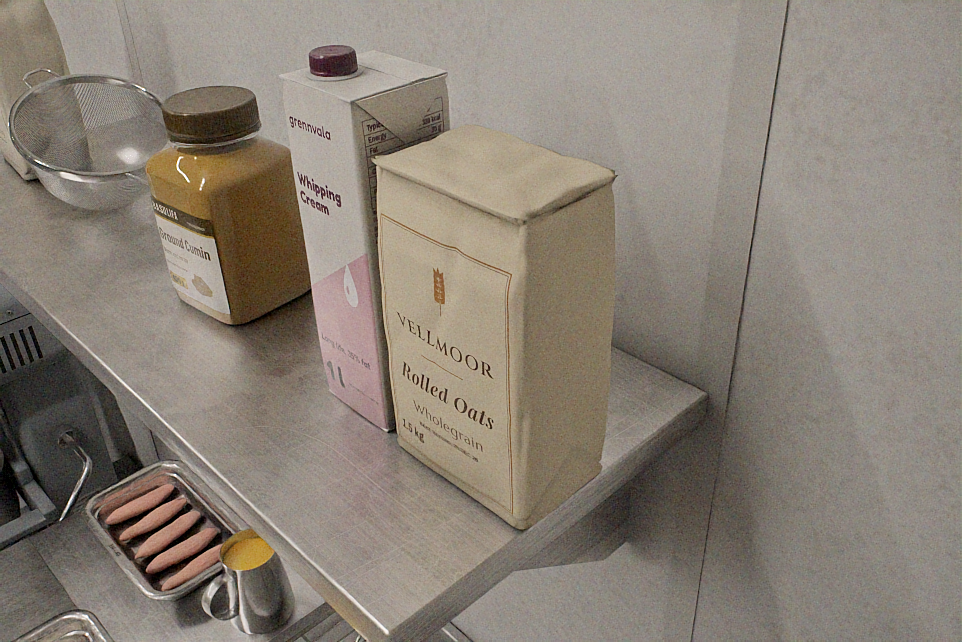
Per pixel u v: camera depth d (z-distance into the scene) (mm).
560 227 413
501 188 412
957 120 415
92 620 1138
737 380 577
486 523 500
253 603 1089
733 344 566
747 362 565
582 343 451
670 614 727
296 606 1151
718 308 563
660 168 555
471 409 472
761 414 574
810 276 506
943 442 486
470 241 422
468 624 1022
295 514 510
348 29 739
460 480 513
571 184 417
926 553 522
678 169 545
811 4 444
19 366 1370
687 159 537
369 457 551
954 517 499
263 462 550
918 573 532
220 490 551
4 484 1472
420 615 449
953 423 477
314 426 579
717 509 639
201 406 601
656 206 570
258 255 671
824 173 475
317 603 1154
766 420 572
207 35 925
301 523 504
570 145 604
